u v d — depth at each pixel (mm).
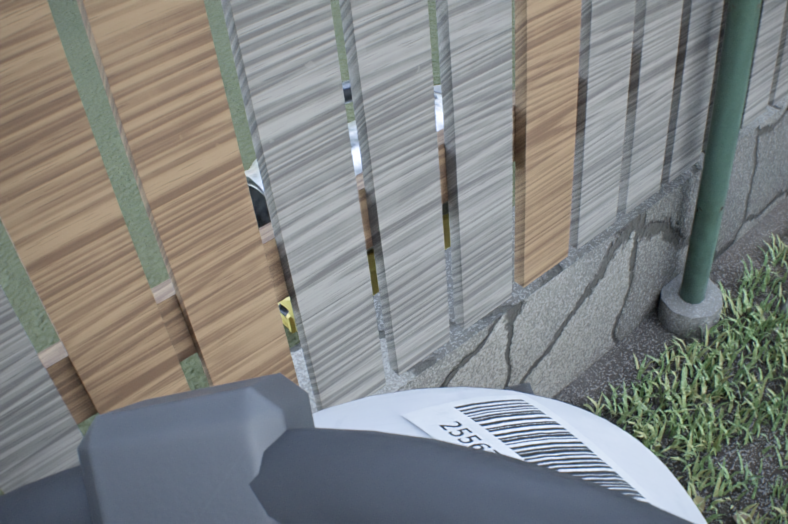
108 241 644
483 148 907
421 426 82
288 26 661
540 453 76
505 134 921
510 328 1134
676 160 1239
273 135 706
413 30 754
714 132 1177
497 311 1107
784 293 1460
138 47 582
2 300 603
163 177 651
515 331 1147
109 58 571
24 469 691
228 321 775
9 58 521
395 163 825
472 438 79
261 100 679
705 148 1302
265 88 676
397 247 890
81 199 610
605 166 1102
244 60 649
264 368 841
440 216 914
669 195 1275
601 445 83
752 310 1436
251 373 831
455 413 85
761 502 1141
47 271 619
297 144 728
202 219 698
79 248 629
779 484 1159
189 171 665
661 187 1282
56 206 598
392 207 854
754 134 1399
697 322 1377
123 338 700
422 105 810
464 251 976
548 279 1146
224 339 783
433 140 846
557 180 1038
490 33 825
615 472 76
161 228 673
